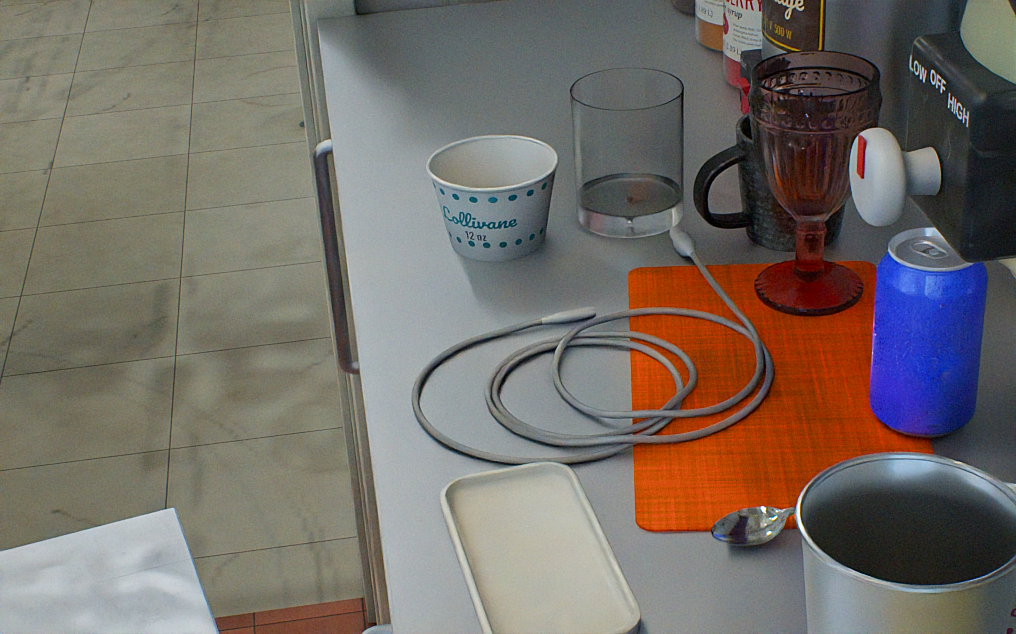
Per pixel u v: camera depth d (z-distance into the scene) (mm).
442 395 1132
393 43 1736
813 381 1119
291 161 3720
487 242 1287
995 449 1042
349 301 1989
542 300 1240
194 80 4189
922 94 414
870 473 746
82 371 2966
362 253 1322
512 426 1086
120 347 3034
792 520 986
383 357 1180
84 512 2591
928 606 668
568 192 1400
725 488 1018
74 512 2592
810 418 1080
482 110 1566
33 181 3699
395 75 1656
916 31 1355
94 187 3654
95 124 3970
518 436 1083
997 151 387
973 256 400
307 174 3655
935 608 669
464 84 1625
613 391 1125
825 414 1083
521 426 1086
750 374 1130
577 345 1180
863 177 408
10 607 1171
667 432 1075
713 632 906
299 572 2431
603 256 1296
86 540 1235
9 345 3062
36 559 1218
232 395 2869
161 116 3992
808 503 724
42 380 2946
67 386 2924
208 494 2615
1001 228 397
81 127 3958
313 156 1813
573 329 1180
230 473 2663
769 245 1288
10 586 1192
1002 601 684
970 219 396
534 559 964
